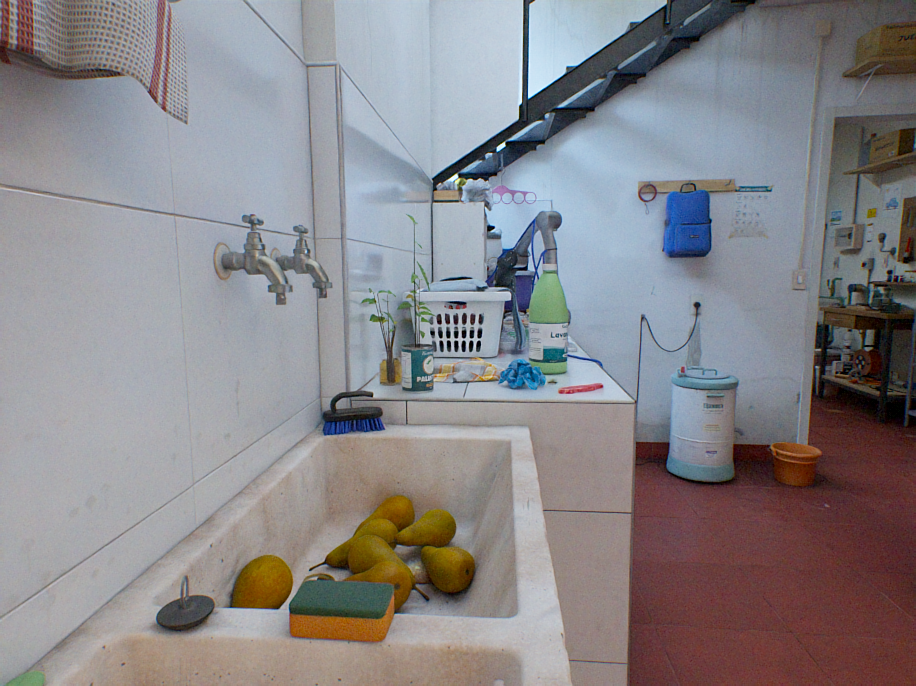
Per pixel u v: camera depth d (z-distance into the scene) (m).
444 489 1.228
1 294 0.496
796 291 3.581
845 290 5.962
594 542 1.332
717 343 3.660
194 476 0.797
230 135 0.899
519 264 2.246
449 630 0.569
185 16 0.777
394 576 0.898
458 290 1.900
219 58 0.867
